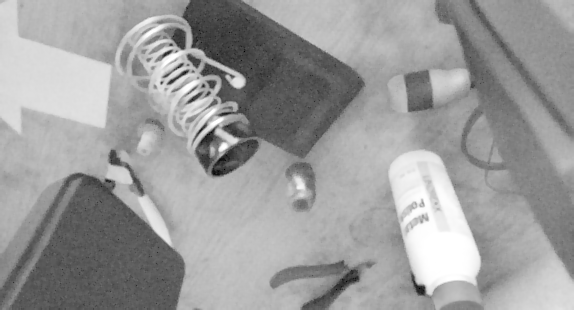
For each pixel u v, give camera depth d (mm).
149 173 489
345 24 385
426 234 385
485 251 560
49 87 425
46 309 68
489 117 71
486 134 454
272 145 464
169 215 528
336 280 600
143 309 85
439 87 387
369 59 405
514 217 523
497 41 52
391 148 465
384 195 506
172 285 94
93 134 458
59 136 460
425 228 390
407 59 405
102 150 471
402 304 629
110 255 82
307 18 382
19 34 396
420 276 386
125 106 438
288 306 637
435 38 393
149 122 438
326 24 385
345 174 487
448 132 452
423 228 391
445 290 356
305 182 451
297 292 617
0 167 486
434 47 398
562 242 53
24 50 404
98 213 83
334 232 544
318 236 549
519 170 62
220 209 522
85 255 78
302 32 390
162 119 446
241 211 524
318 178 491
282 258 574
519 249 556
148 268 89
